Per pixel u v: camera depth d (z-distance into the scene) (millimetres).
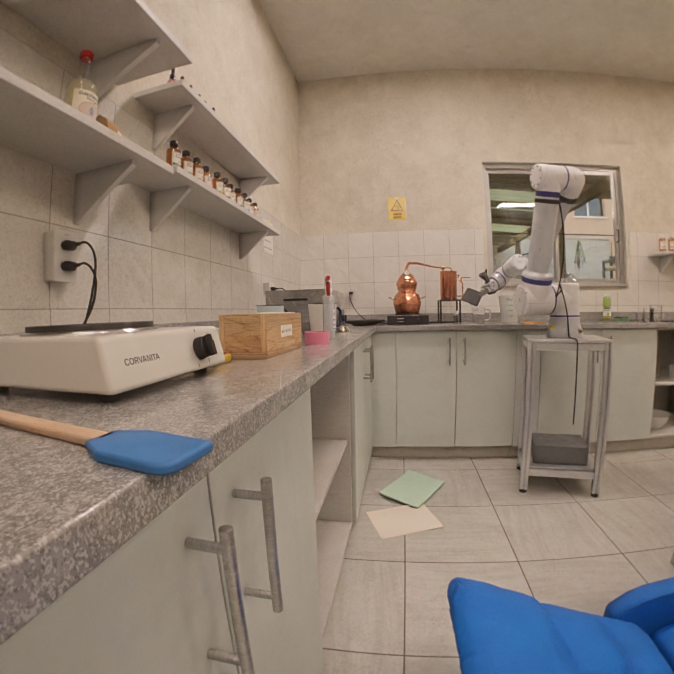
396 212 2809
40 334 380
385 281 2860
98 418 295
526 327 2107
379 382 2311
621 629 501
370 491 1929
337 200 2881
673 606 553
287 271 2600
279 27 2156
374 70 2703
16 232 631
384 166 2799
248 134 1870
